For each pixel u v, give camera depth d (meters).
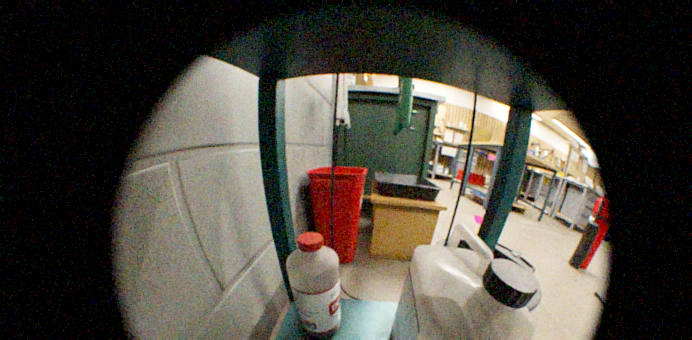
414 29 0.079
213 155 0.202
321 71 0.183
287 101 0.375
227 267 0.272
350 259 0.763
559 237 1.367
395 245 0.778
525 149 0.196
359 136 0.994
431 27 0.071
